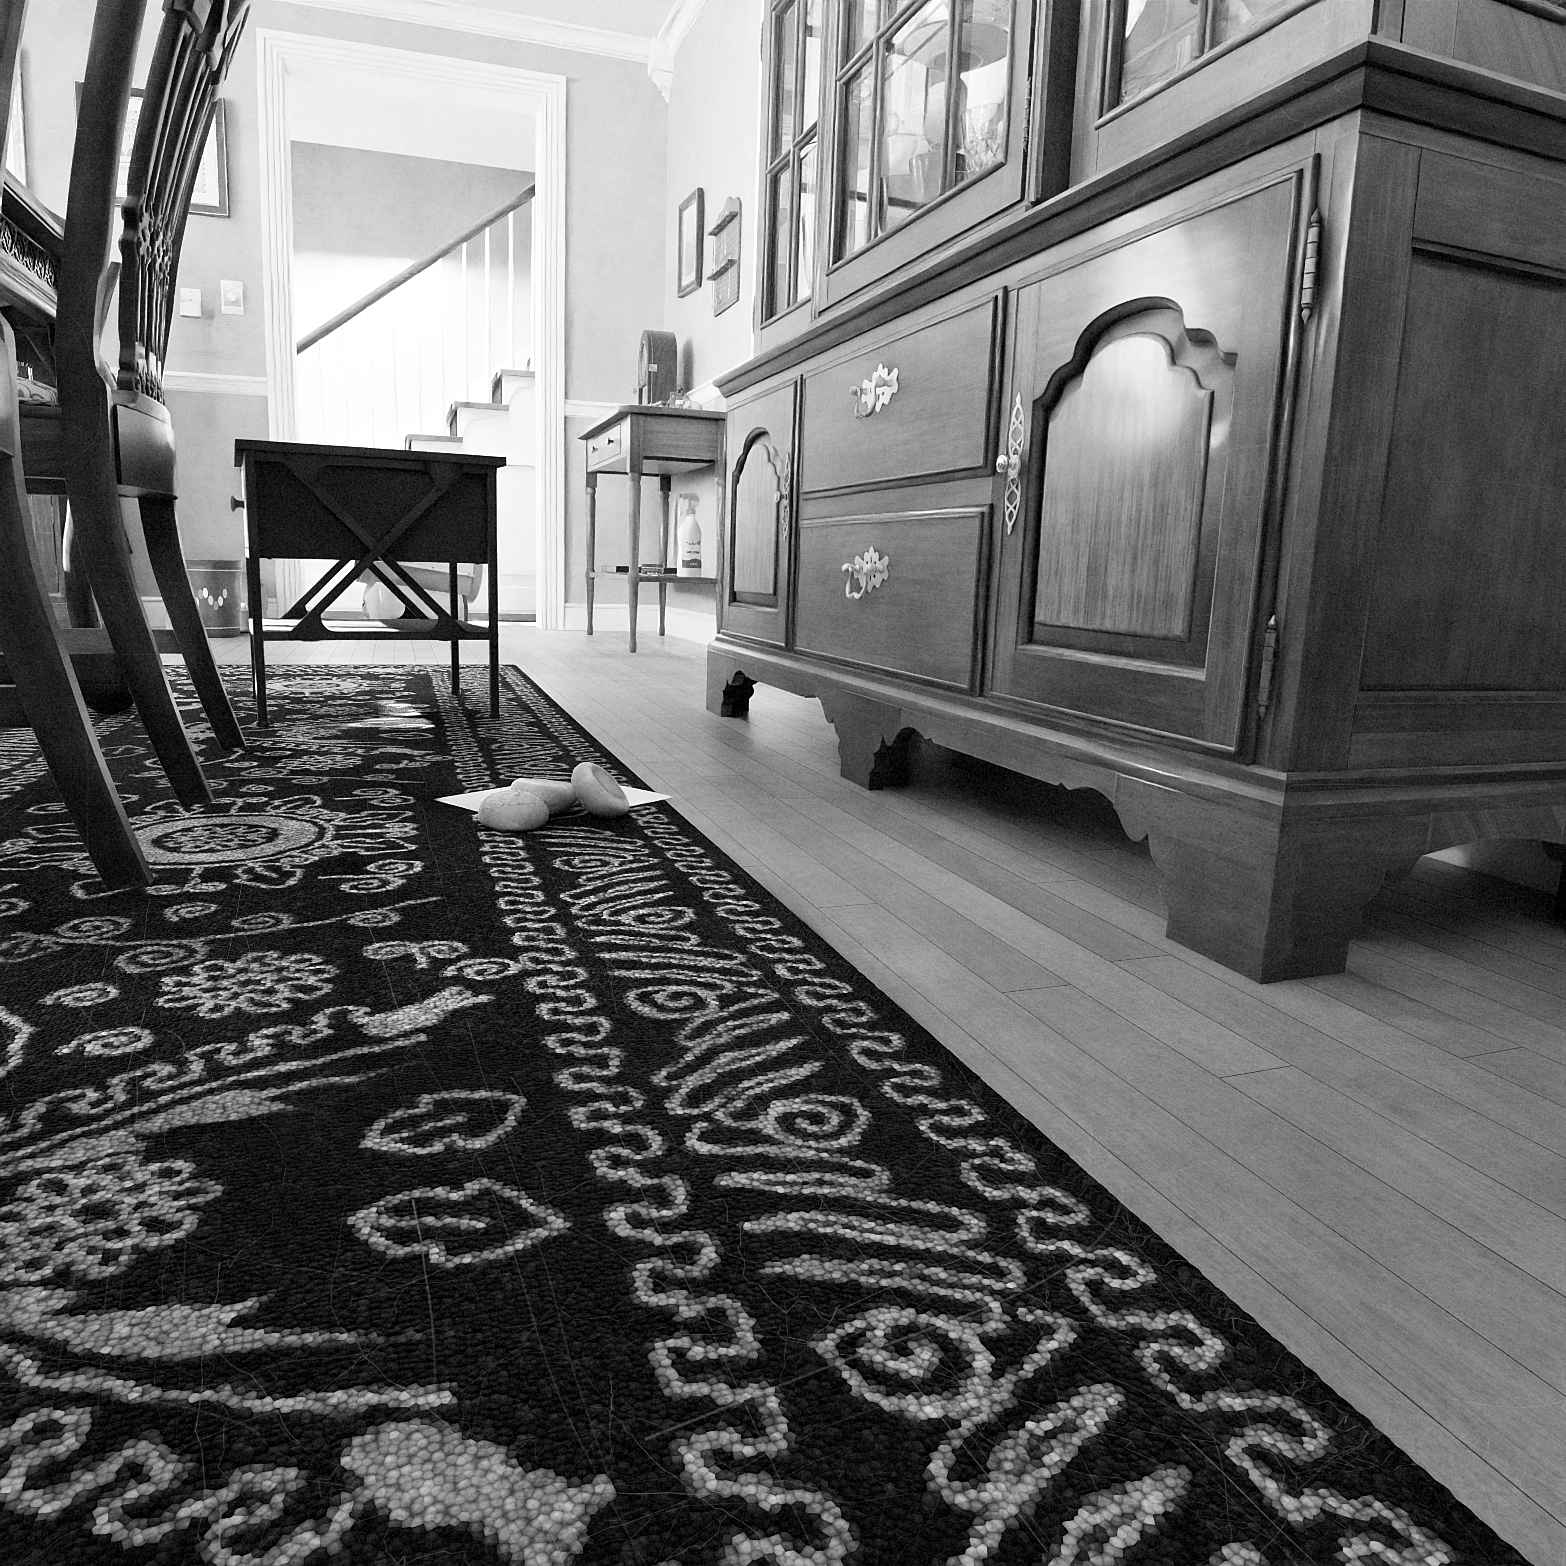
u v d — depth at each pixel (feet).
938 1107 1.887
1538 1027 2.343
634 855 3.451
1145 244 2.899
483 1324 1.304
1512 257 2.478
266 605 13.089
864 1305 1.365
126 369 3.902
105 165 3.417
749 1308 1.352
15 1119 1.717
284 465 5.569
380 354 21.291
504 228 21.584
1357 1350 1.324
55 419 3.509
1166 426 2.853
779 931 2.778
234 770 4.556
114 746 5.010
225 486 13.067
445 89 13.139
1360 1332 1.357
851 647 4.891
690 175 12.977
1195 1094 1.996
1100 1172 1.722
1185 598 2.811
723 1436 1.146
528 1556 0.992
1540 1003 2.483
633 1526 1.030
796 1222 1.538
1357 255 2.329
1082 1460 1.127
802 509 5.503
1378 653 2.607
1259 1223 1.592
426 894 2.976
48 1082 1.843
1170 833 2.845
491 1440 1.127
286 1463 1.083
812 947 2.673
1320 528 2.437
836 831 3.930
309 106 15.731
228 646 10.652
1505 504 2.656
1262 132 2.489
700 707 7.216
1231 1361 1.279
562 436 14.210
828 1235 1.510
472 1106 1.831
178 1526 1.002
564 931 2.720
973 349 3.782
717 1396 1.203
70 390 3.505
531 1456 1.109
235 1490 1.047
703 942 2.677
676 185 13.612
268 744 5.199
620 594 14.931
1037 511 3.499
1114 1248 1.498
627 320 14.252
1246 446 2.584
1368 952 2.807
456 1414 1.161
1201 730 2.769
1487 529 2.651
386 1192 1.570
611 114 13.682
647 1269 1.421
